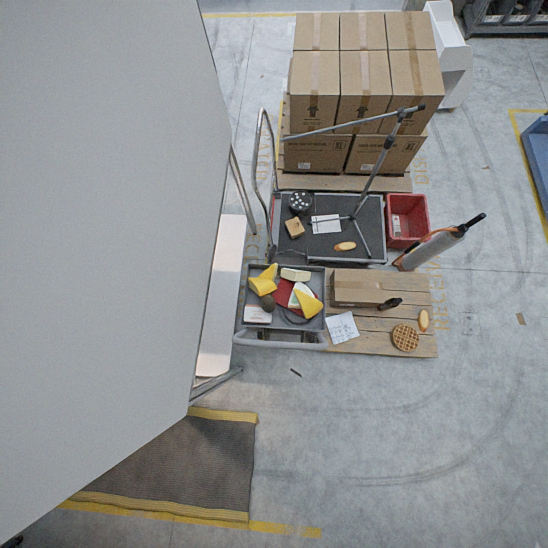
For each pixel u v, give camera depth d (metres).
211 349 1.377
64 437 0.310
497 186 1.895
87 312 0.336
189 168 0.625
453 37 1.855
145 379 0.479
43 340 0.278
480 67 2.305
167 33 0.496
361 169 1.795
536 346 1.525
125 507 1.342
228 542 1.290
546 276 1.660
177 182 0.567
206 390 0.905
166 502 1.342
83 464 0.341
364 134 1.512
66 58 0.288
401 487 1.332
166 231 0.530
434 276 1.692
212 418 1.462
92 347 0.347
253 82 2.372
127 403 0.429
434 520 1.283
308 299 0.798
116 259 0.385
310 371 1.536
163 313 0.534
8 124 0.235
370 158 1.688
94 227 0.340
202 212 0.726
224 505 1.329
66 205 0.297
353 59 1.365
